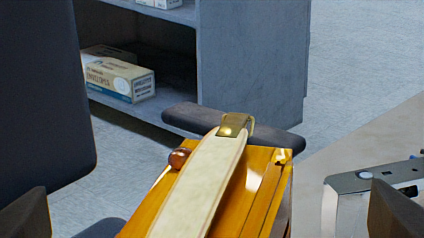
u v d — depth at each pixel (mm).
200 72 2100
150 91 2491
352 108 2774
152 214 262
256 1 2204
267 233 252
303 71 2536
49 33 960
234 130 306
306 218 638
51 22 959
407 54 3406
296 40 2442
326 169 725
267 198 275
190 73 2736
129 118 2623
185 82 2646
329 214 577
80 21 2812
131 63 2759
